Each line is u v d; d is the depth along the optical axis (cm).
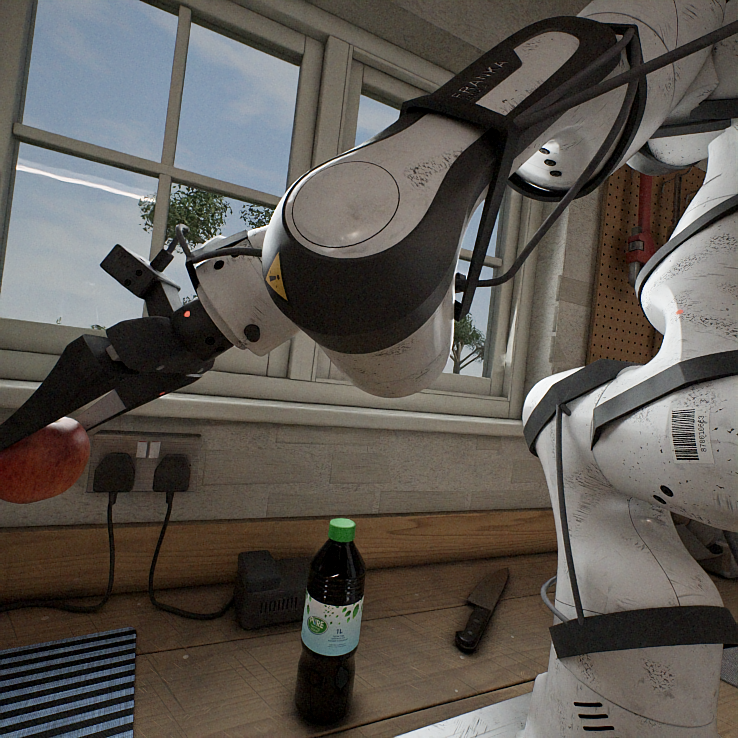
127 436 57.7
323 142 80.2
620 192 100.0
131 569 59.6
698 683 26.7
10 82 62.8
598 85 17.4
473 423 82.7
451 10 81.9
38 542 55.1
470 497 87.3
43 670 43.6
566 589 32.1
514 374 101.5
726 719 47.9
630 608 27.8
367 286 16.7
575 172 28.7
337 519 44.2
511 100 20.0
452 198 17.7
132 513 61.8
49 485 30.4
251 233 29.3
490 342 103.9
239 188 77.2
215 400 65.0
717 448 22.6
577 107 22.1
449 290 20.4
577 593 29.9
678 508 26.2
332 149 81.0
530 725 36.1
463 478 86.4
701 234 31.9
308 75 81.3
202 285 28.1
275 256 18.3
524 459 93.2
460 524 83.2
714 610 27.1
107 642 48.8
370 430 77.4
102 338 26.8
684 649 26.6
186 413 61.2
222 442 66.7
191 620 55.0
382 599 65.6
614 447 29.2
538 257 103.8
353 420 72.1
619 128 20.7
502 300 102.6
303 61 80.9
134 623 53.1
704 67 31.3
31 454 29.2
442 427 79.6
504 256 102.7
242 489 68.2
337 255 16.5
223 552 64.7
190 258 29.0
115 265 30.4
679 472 24.5
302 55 81.2
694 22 27.2
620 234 100.5
